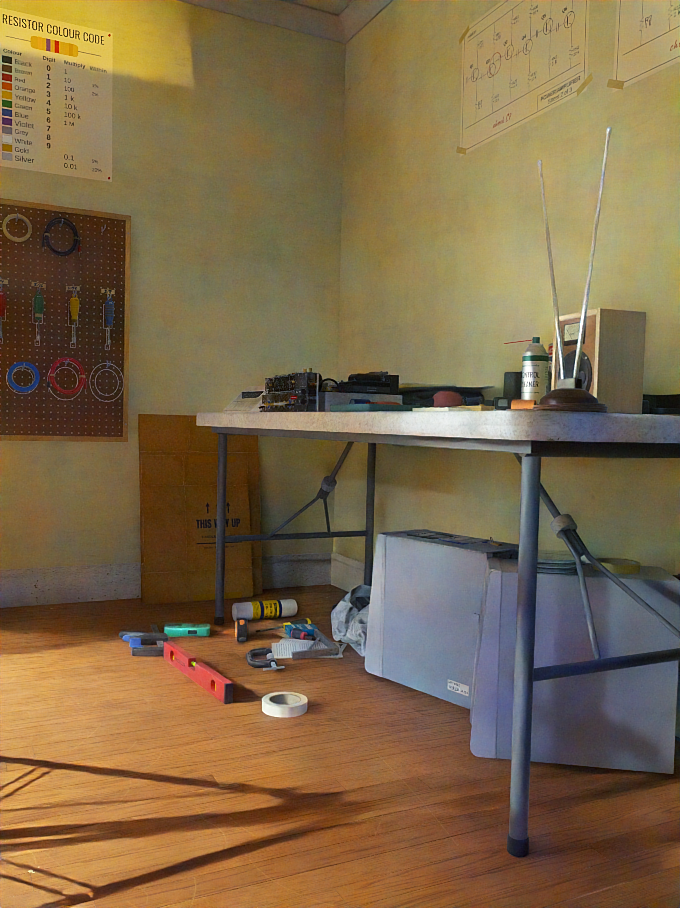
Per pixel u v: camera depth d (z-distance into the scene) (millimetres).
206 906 1183
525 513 1318
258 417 2237
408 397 2609
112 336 3111
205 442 3289
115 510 3167
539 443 1275
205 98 3245
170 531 3167
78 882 1235
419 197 2955
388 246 3160
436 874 1282
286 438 3471
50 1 2975
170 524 3171
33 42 2955
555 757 1698
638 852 1365
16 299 2954
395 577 2209
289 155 3415
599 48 2146
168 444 3221
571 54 2239
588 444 1366
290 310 3451
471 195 2663
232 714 1958
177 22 3182
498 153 2534
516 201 2453
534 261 2377
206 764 1670
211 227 3282
